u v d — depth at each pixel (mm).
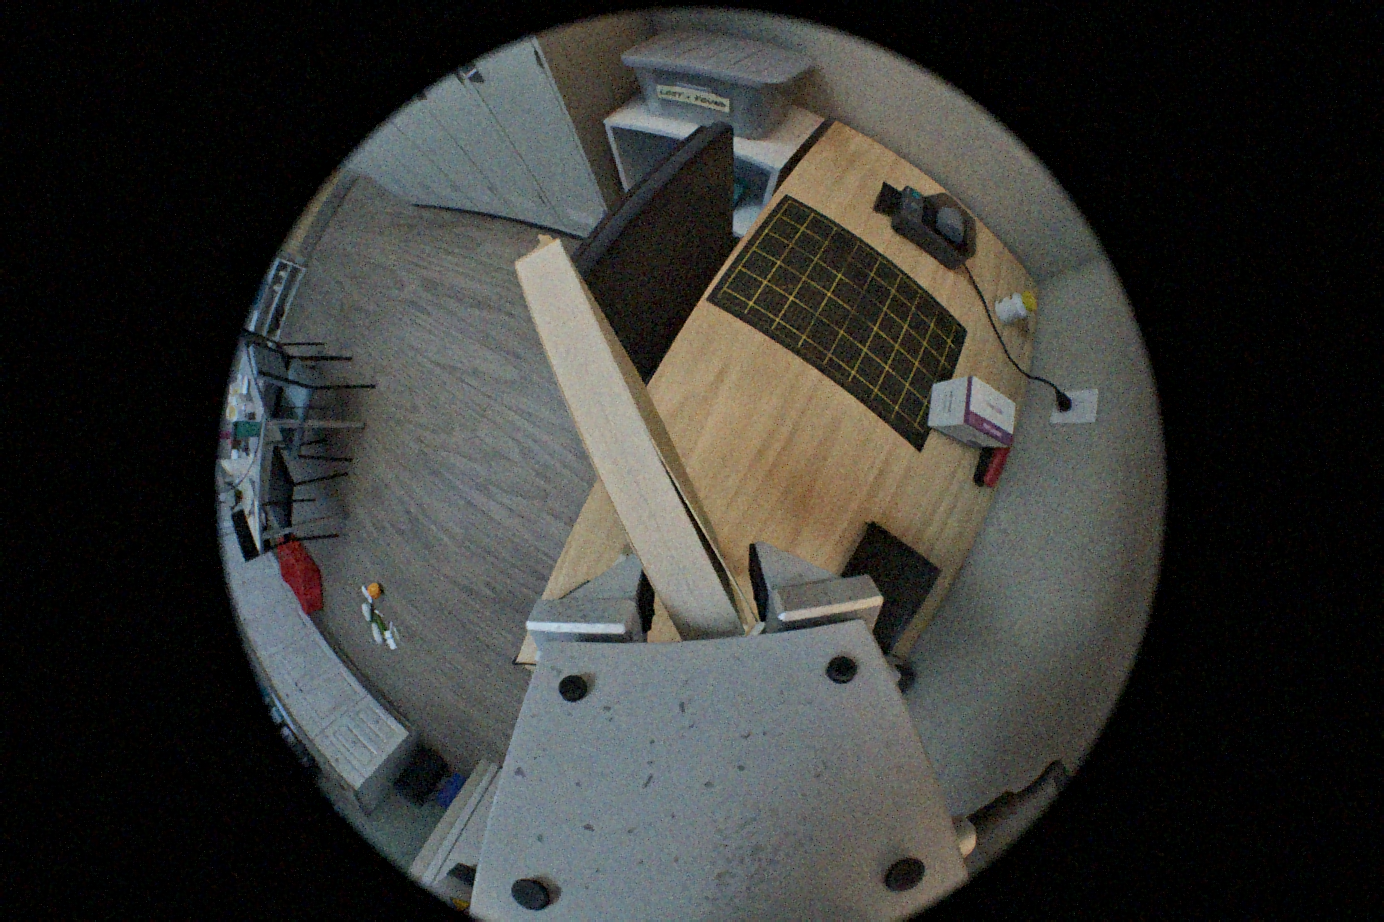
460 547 1308
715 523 521
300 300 1141
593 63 278
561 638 79
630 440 95
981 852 115
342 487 1299
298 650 1020
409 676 1423
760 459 509
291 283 1063
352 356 1212
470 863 679
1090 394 279
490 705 1410
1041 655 256
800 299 477
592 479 1263
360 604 1382
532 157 579
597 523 524
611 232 327
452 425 1249
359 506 1307
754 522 519
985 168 282
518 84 266
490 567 1314
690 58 253
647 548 96
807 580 91
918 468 505
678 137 466
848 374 489
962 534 515
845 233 458
